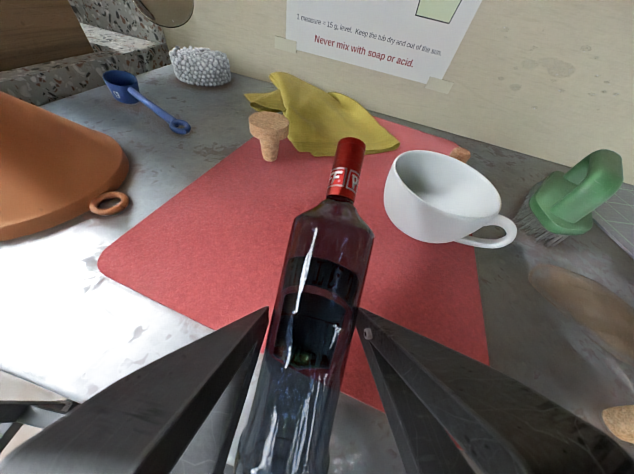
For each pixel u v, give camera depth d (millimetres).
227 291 161
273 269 179
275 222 211
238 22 402
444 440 63
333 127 348
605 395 159
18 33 309
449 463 59
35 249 163
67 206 178
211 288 161
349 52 387
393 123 407
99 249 171
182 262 170
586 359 174
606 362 175
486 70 358
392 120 427
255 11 384
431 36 344
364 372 141
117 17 432
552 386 157
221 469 60
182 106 336
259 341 91
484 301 195
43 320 136
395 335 74
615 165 224
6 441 475
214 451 58
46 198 170
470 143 414
